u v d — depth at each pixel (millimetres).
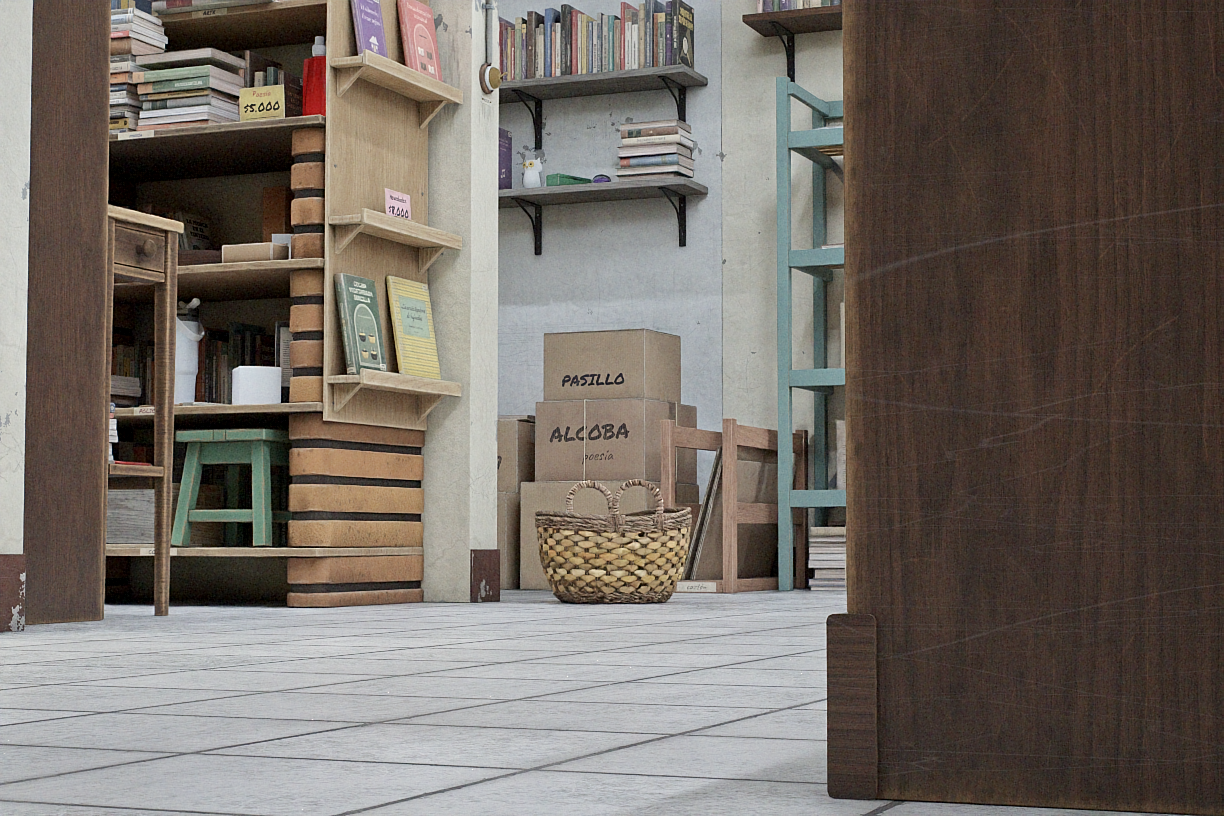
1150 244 1240
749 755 1549
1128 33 1253
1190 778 1213
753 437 6358
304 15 5213
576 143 7246
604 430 6575
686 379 7035
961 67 1292
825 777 1406
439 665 2651
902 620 1286
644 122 6961
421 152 5301
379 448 5105
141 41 5160
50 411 3973
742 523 6282
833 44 6902
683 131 6963
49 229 3984
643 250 7124
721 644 3179
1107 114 1255
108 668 2589
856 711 1289
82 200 4079
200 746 1616
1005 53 1281
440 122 5341
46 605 3948
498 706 2002
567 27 7056
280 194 5266
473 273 5292
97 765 1480
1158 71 1244
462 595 5237
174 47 5553
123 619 4164
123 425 5455
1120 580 1236
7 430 3616
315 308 4876
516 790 1333
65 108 4038
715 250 7021
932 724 1274
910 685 1281
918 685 1279
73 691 2198
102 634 3510
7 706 2001
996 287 1275
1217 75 1231
